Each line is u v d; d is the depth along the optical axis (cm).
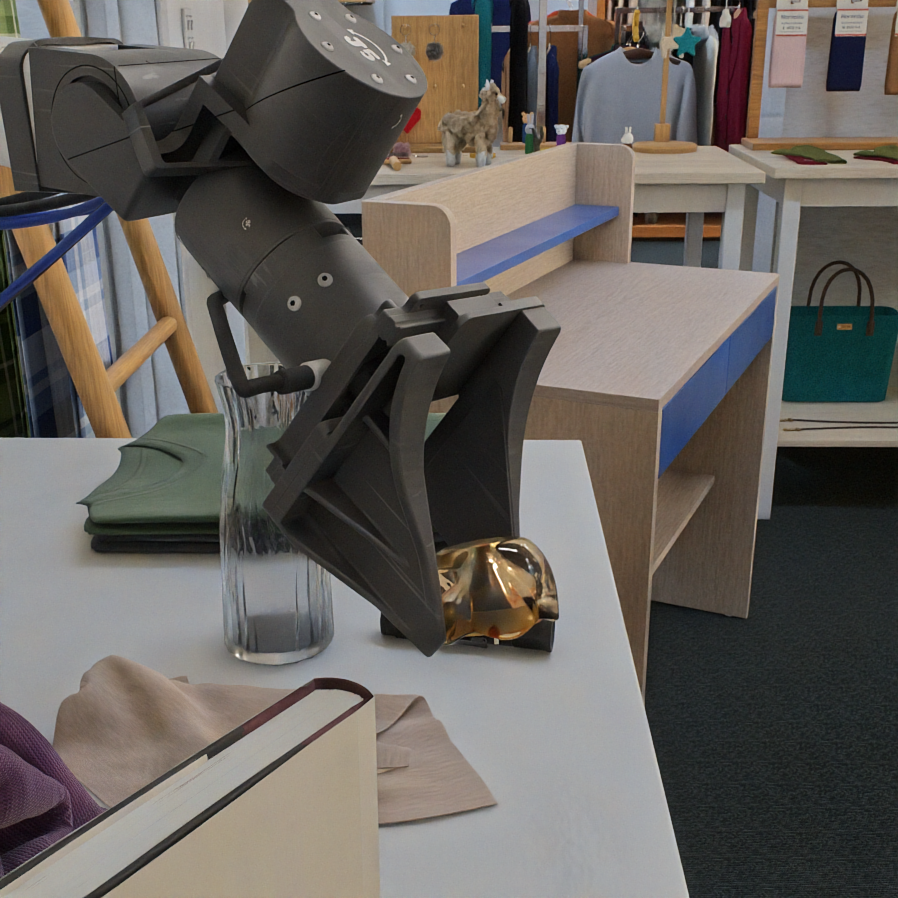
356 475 45.0
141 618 91.1
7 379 156.7
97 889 31.0
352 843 40.0
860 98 327.3
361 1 650.9
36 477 119.5
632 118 503.3
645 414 158.6
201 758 36.2
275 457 46.1
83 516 110.0
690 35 278.2
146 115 47.5
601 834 66.5
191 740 72.6
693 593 261.4
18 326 133.5
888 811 195.5
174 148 47.3
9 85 50.3
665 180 268.7
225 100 45.8
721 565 256.4
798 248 342.2
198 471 110.2
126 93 47.3
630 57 495.7
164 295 161.8
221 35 318.3
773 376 296.0
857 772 205.6
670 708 225.2
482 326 45.5
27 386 136.2
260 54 45.2
